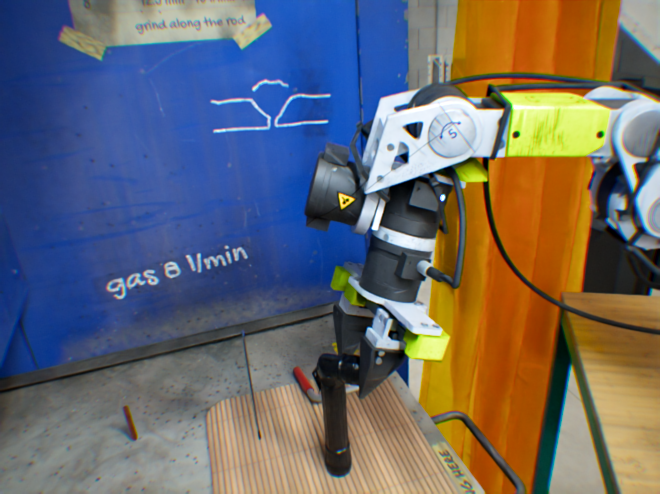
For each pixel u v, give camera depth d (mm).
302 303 842
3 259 607
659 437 527
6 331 569
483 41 4758
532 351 2177
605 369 626
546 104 411
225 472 569
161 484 564
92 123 640
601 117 403
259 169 732
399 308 448
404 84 748
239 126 700
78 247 693
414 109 397
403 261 447
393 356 461
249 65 673
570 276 1943
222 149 705
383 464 565
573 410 1861
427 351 422
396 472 555
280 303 829
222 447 601
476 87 4659
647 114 394
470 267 2414
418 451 578
